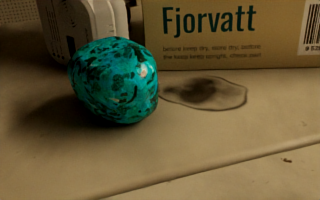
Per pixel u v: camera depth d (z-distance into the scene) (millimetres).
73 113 354
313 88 368
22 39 528
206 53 405
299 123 320
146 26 395
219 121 329
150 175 276
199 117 336
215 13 382
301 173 269
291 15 377
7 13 1245
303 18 378
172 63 414
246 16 381
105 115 321
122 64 289
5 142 321
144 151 299
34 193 267
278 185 260
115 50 307
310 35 386
